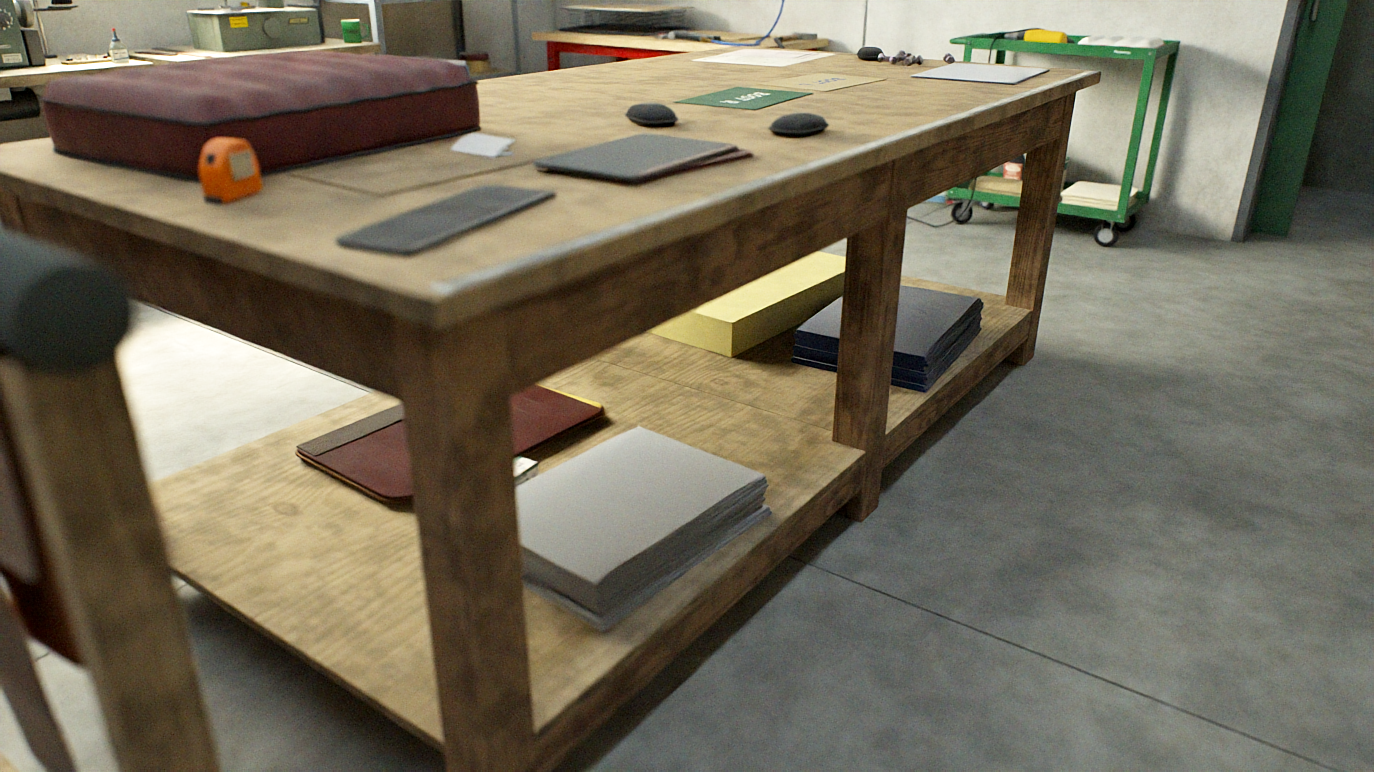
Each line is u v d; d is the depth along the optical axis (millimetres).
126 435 742
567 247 1105
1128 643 1804
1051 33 4129
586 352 1237
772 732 1595
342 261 1057
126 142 1454
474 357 1072
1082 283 3737
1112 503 2258
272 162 1440
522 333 1132
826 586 1959
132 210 1255
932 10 4727
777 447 2118
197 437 2533
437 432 1094
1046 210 2809
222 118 1363
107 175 1440
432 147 1635
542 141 1708
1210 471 2399
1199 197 4307
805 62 2892
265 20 4124
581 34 5177
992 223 4541
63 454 707
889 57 2862
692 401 2329
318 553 1740
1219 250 4156
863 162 1639
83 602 747
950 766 1531
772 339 2699
